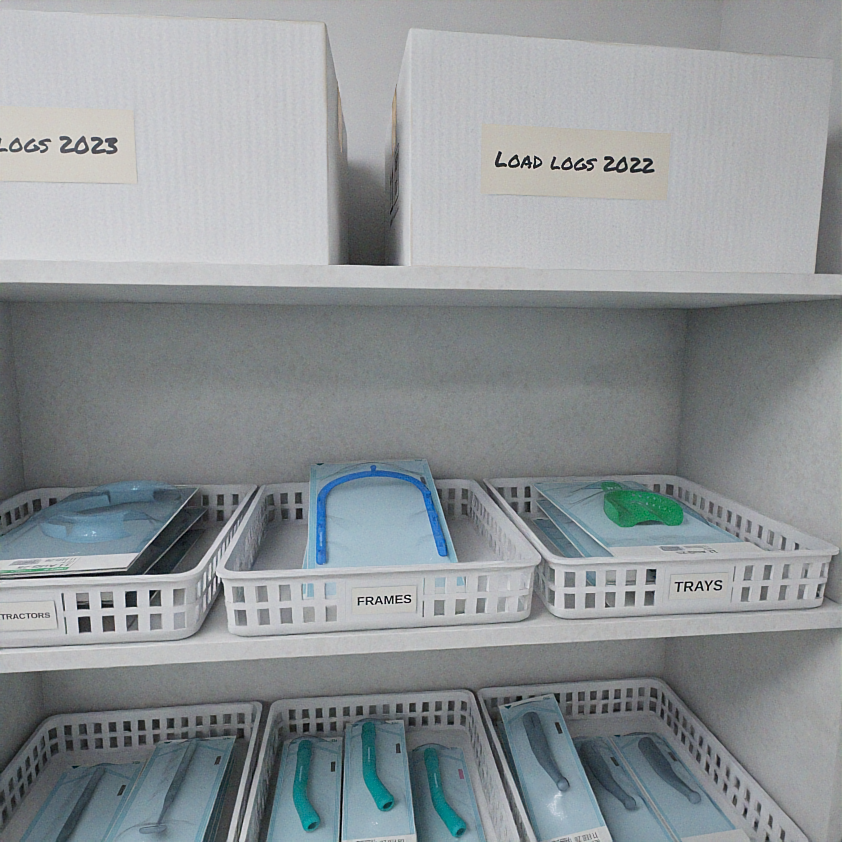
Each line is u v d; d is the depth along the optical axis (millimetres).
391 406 744
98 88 423
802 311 574
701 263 487
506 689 793
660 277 461
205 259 443
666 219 479
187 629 460
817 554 505
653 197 474
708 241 486
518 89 450
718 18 736
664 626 502
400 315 730
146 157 431
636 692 817
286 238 445
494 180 456
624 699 815
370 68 699
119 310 693
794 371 585
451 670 802
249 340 714
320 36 428
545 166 460
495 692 791
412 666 795
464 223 458
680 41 735
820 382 553
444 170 451
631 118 464
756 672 645
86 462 712
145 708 761
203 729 752
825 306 546
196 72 426
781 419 603
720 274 466
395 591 472
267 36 425
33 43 417
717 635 713
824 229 580
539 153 458
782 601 514
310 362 726
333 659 781
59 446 706
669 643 822
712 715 725
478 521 693
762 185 485
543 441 773
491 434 764
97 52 420
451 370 747
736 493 675
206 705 753
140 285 426
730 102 472
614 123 463
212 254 443
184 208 438
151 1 663
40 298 608
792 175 487
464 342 744
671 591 500
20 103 421
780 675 608
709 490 702
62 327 688
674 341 775
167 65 424
